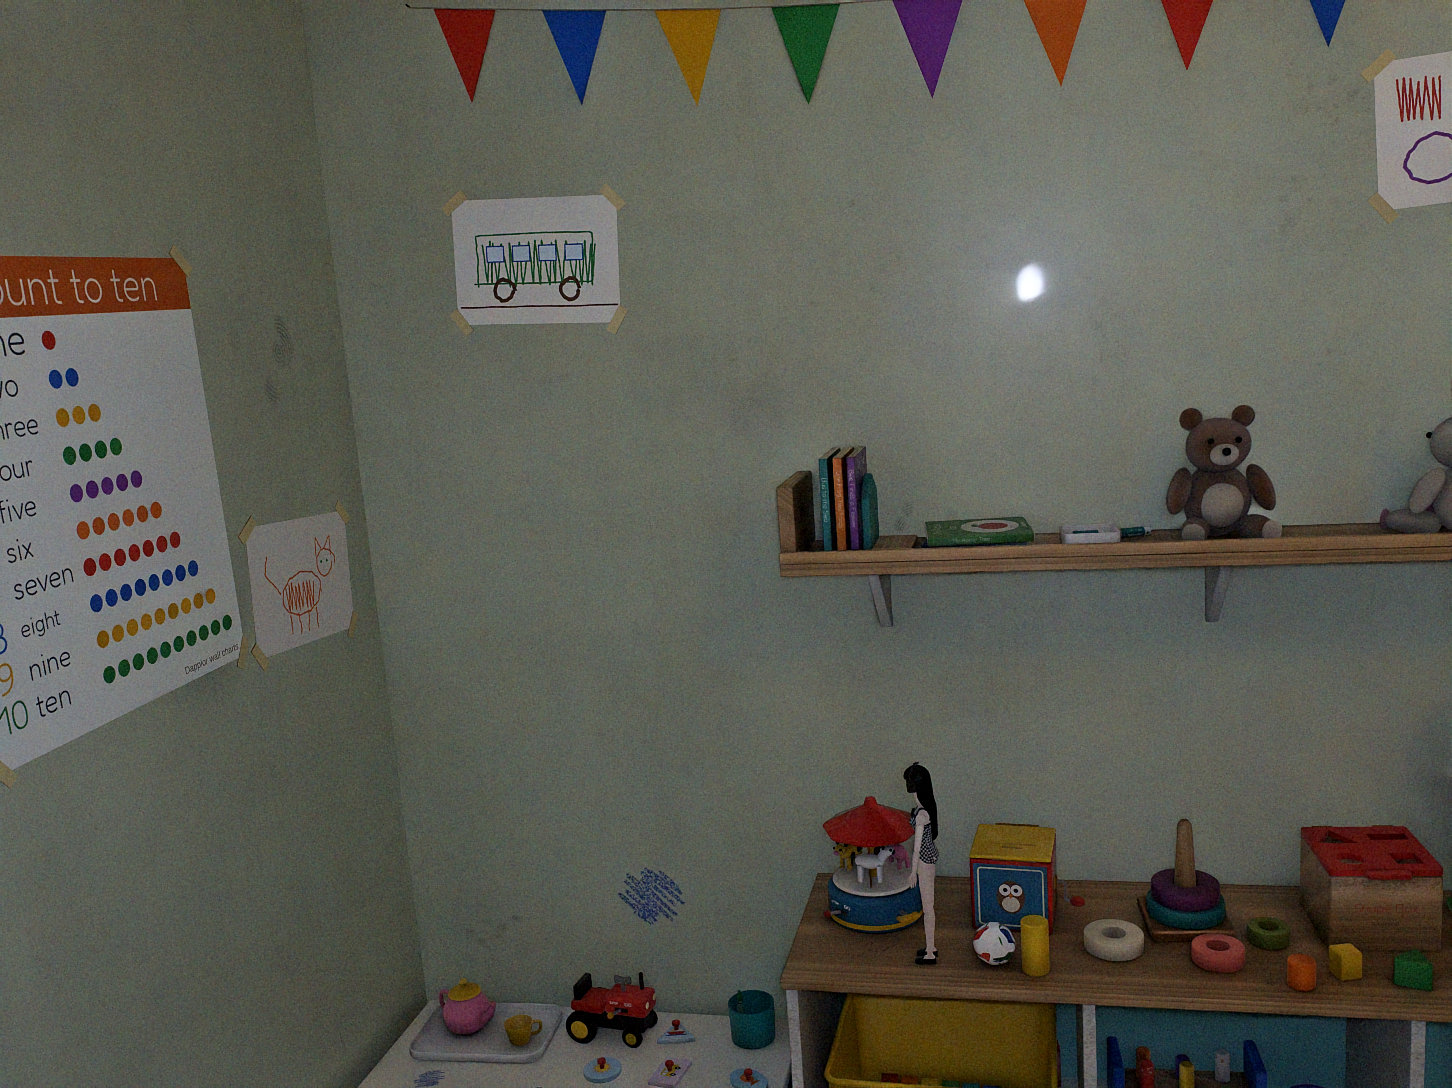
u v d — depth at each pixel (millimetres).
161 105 1817
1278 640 2034
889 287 2058
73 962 1604
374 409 2296
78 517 1633
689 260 2120
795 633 2207
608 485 2228
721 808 2302
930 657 2163
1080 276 1992
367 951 2304
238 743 1949
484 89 2138
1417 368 1914
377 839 2350
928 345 2063
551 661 2318
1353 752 2043
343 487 2269
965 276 2029
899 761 2211
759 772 2272
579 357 2194
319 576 2182
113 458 1699
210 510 1897
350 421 2300
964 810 2203
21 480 1542
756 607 2213
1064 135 1957
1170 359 1987
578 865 2388
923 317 2056
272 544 2050
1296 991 1782
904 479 2114
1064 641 2109
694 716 2278
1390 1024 1841
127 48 1751
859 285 2068
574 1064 2225
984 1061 2201
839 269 2070
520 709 2350
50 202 1603
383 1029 2351
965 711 2168
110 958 1668
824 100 2023
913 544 2007
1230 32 1880
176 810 1804
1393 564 1975
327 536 2211
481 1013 2328
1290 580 2013
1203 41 1890
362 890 2293
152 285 1785
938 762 2196
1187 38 1890
